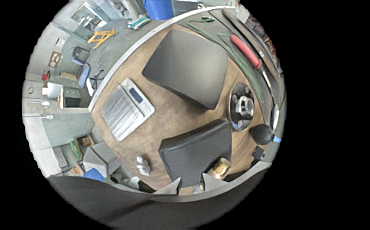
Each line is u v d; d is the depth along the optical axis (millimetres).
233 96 106
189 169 95
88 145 1339
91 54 1817
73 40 963
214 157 84
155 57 121
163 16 147
